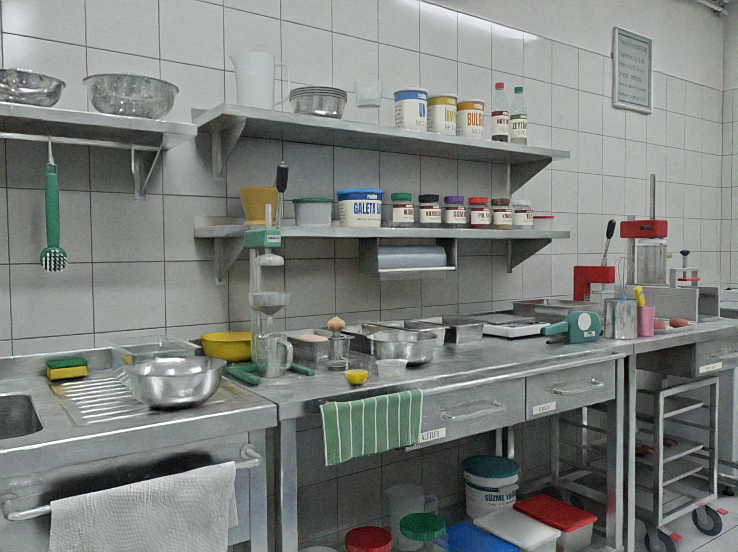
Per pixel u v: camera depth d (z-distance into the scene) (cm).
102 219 166.9
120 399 134.4
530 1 265.5
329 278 209.8
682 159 342.9
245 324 192.2
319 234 177.1
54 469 105.0
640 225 276.7
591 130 293.4
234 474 115.0
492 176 254.8
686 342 222.6
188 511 109.9
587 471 277.6
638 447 246.9
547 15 272.3
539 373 167.0
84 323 165.0
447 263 213.3
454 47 240.3
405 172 227.8
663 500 285.6
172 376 119.0
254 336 161.5
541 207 273.6
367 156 217.6
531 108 267.8
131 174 170.9
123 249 170.3
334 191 210.0
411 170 229.5
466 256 247.4
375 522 224.3
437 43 235.2
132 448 109.8
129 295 171.5
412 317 231.8
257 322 161.4
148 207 173.9
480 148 217.4
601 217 300.0
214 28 183.6
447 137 204.9
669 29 331.3
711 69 359.2
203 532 112.0
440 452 242.1
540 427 277.5
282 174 154.7
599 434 304.2
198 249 182.7
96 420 117.0
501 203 230.9
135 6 170.3
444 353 185.5
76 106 162.3
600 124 297.4
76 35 161.8
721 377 289.6
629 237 281.9
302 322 204.1
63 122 136.2
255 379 144.5
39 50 156.9
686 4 340.8
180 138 156.7
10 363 152.9
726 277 369.1
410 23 227.2
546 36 271.8
